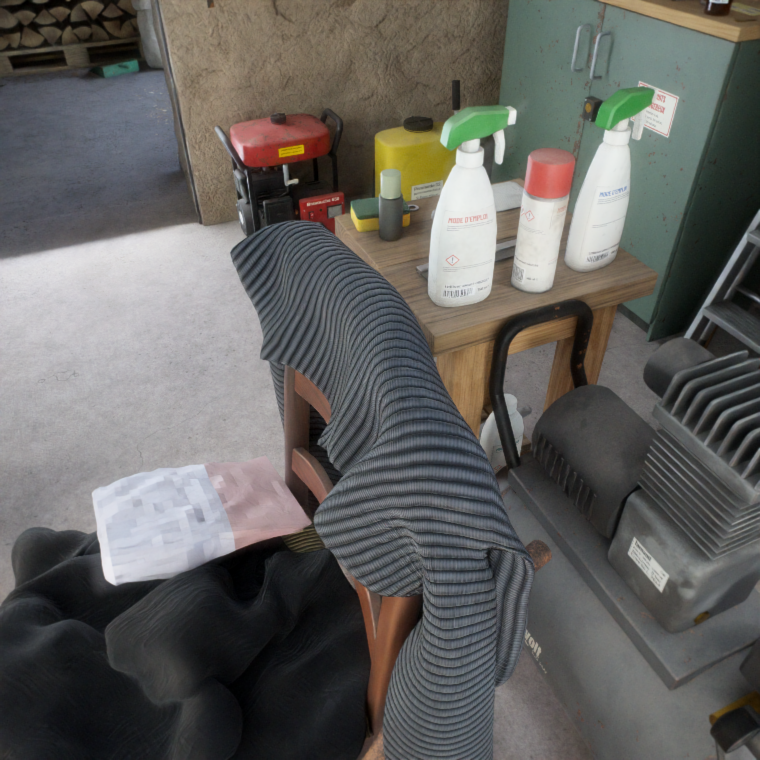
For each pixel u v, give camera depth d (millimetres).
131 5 4378
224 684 793
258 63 2440
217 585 843
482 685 603
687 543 749
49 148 3381
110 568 825
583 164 2127
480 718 628
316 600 894
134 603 906
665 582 782
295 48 2461
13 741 718
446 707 591
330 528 607
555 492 987
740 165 1788
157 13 2240
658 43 1736
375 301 628
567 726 1224
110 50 4745
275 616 836
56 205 2884
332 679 822
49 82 4222
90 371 2019
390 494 540
